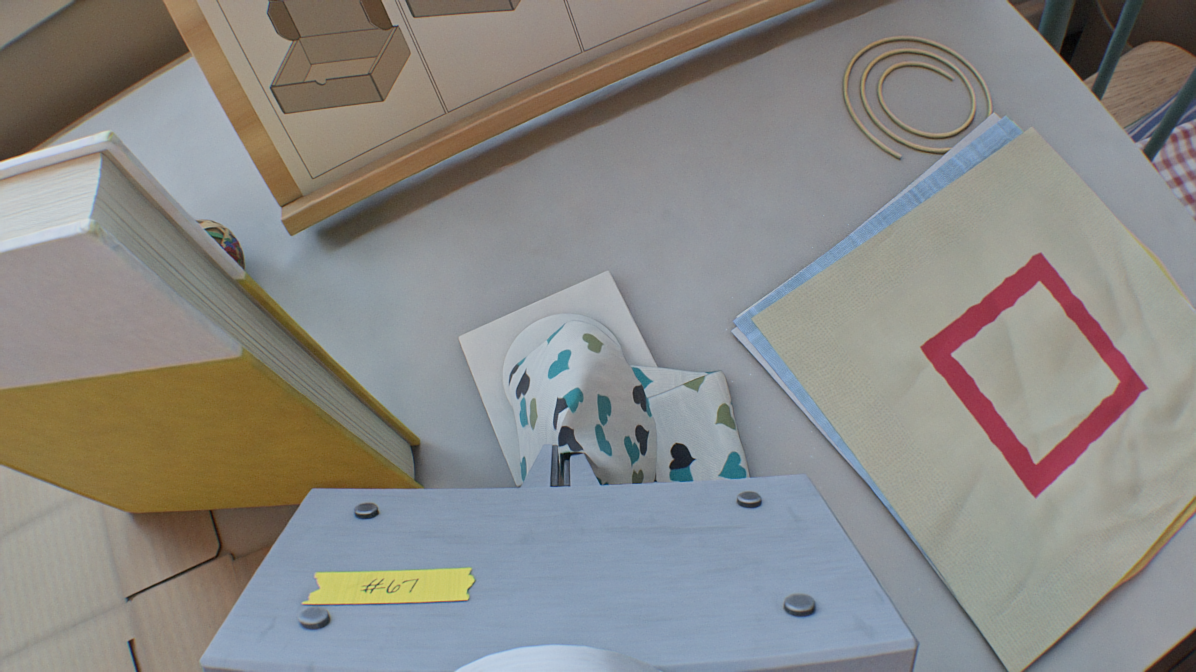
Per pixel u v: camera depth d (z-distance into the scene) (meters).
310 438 0.260
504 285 0.389
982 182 0.380
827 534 0.165
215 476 0.296
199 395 0.213
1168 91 0.752
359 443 0.274
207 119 0.461
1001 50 0.421
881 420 0.337
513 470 0.343
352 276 0.400
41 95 0.556
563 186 0.409
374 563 0.157
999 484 0.318
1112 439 0.319
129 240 0.151
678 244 0.388
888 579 0.313
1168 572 0.293
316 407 0.239
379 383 0.374
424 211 0.412
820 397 0.345
